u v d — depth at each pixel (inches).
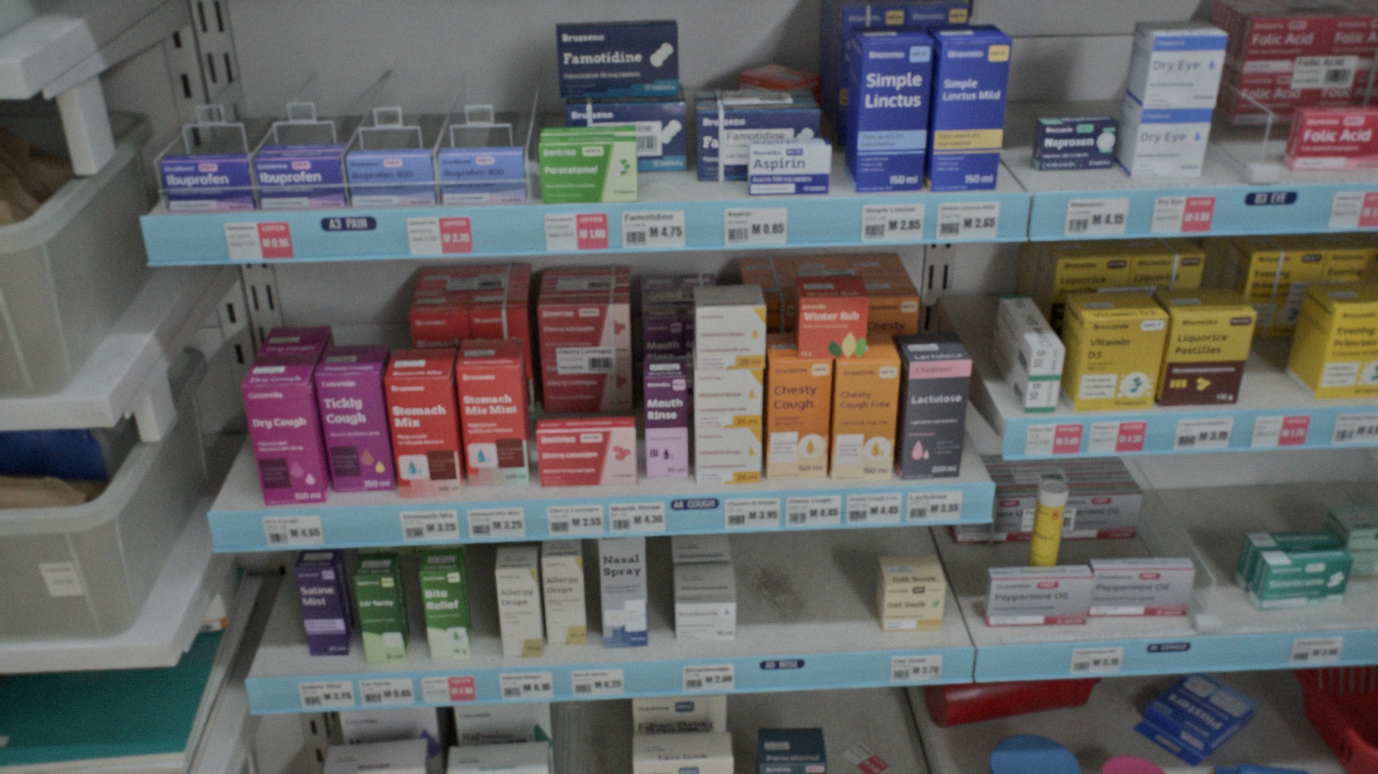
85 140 40.03
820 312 45.44
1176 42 42.08
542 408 53.55
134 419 51.42
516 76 51.00
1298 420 47.28
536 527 47.70
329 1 49.23
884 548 57.99
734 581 51.96
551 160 41.75
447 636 51.00
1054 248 51.36
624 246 42.50
